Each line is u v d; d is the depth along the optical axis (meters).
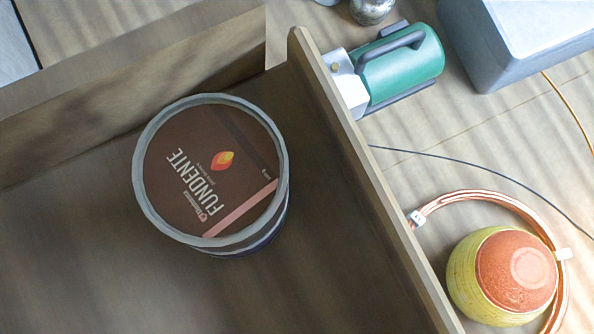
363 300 0.335
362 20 1.206
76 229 0.340
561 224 1.172
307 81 0.322
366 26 1.246
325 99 0.311
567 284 1.114
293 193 0.346
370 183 0.302
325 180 0.347
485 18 1.056
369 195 0.304
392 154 1.194
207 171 0.253
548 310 1.140
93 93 0.286
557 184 1.187
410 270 0.296
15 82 0.273
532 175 1.190
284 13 1.248
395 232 0.298
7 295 0.332
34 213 0.341
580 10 1.043
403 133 1.203
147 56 0.277
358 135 0.308
